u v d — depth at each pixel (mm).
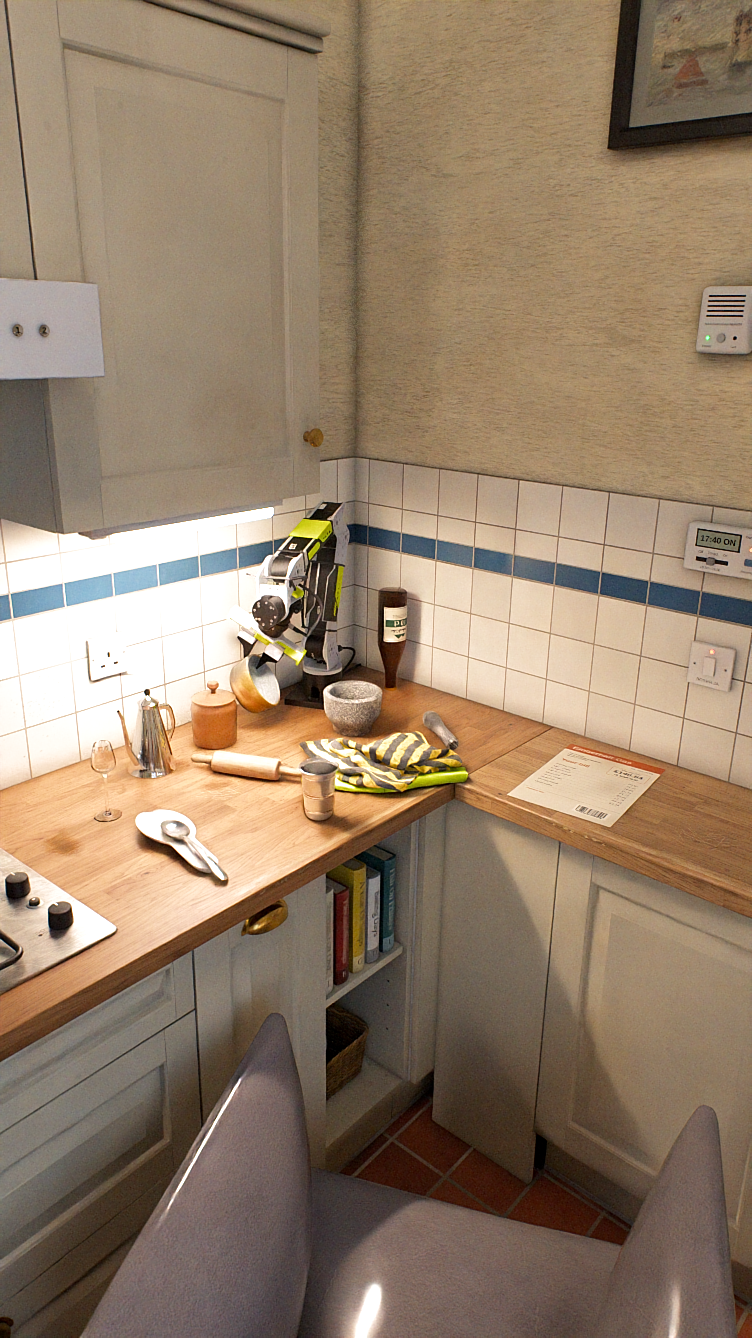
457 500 2171
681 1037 1722
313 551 2045
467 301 2034
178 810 1753
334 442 2284
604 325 1848
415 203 2058
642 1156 1857
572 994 1863
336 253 2146
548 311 1918
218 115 1469
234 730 2015
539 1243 1433
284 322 1673
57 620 1819
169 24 1374
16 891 1465
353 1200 1494
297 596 2015
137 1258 1121
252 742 2041
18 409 1426
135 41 1341
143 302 1446
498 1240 1426
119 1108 1456
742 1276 1848
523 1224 1485
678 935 1675
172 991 1479
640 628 1950
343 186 2115
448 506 2192
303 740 2056
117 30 1318
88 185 1343
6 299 1140
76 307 1208
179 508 1586
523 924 1904
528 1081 2005
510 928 1929
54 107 1277
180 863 1584
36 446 1420
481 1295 1326
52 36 1255
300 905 1669
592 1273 1395
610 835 1700
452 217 2007
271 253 1609
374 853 1955
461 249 2012
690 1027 1704
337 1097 2086
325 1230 1444
